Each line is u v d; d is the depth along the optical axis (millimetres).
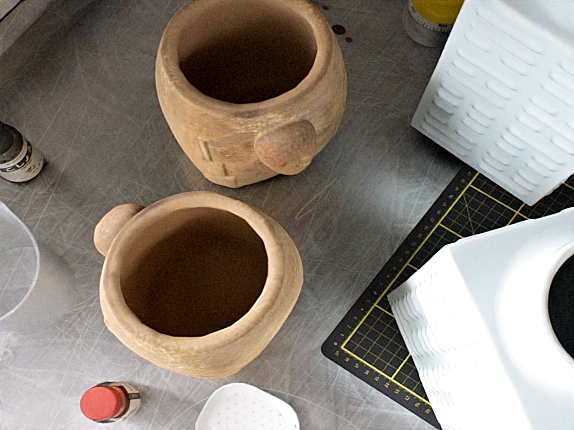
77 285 666
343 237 681
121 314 483
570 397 399
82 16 735
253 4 565
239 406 637
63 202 685
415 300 536
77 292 664
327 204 689
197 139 564
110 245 519
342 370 650
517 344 405
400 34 736
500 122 579
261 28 606
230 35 608
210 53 621
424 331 546
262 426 633
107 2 739
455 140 648
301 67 646
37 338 653
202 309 632
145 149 700
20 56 690
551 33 458
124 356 650
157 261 601
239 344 488
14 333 654
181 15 538
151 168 695
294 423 633
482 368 431
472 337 422
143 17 736
